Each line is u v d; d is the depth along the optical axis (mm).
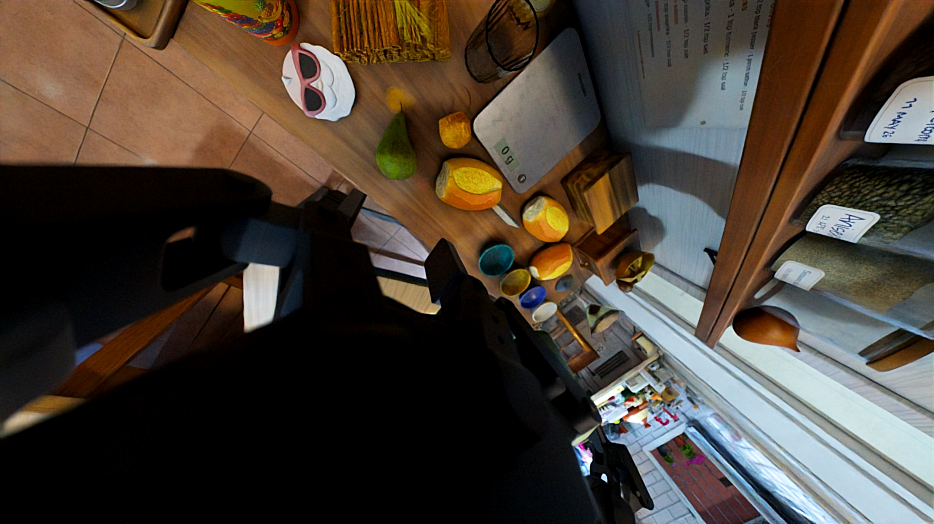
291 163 935
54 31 543
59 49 563
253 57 218
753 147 119
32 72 567
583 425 61
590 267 562
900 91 87
